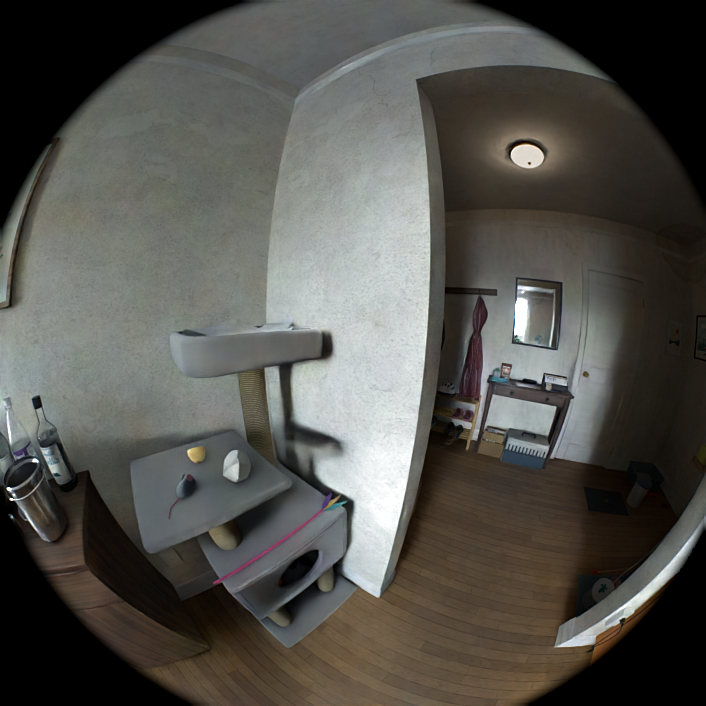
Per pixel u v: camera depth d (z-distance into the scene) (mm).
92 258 262
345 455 648
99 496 284
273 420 891
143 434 467
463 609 561
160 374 512
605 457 1278
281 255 702
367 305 520
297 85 496
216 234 571
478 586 679
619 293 1088
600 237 1080
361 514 655
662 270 615
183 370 335
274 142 595
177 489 280
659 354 812
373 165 435
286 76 415
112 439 374
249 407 608
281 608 463
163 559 417
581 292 1370
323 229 568
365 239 493
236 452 390
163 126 237
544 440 1643
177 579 457
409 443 505
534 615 362
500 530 1039
